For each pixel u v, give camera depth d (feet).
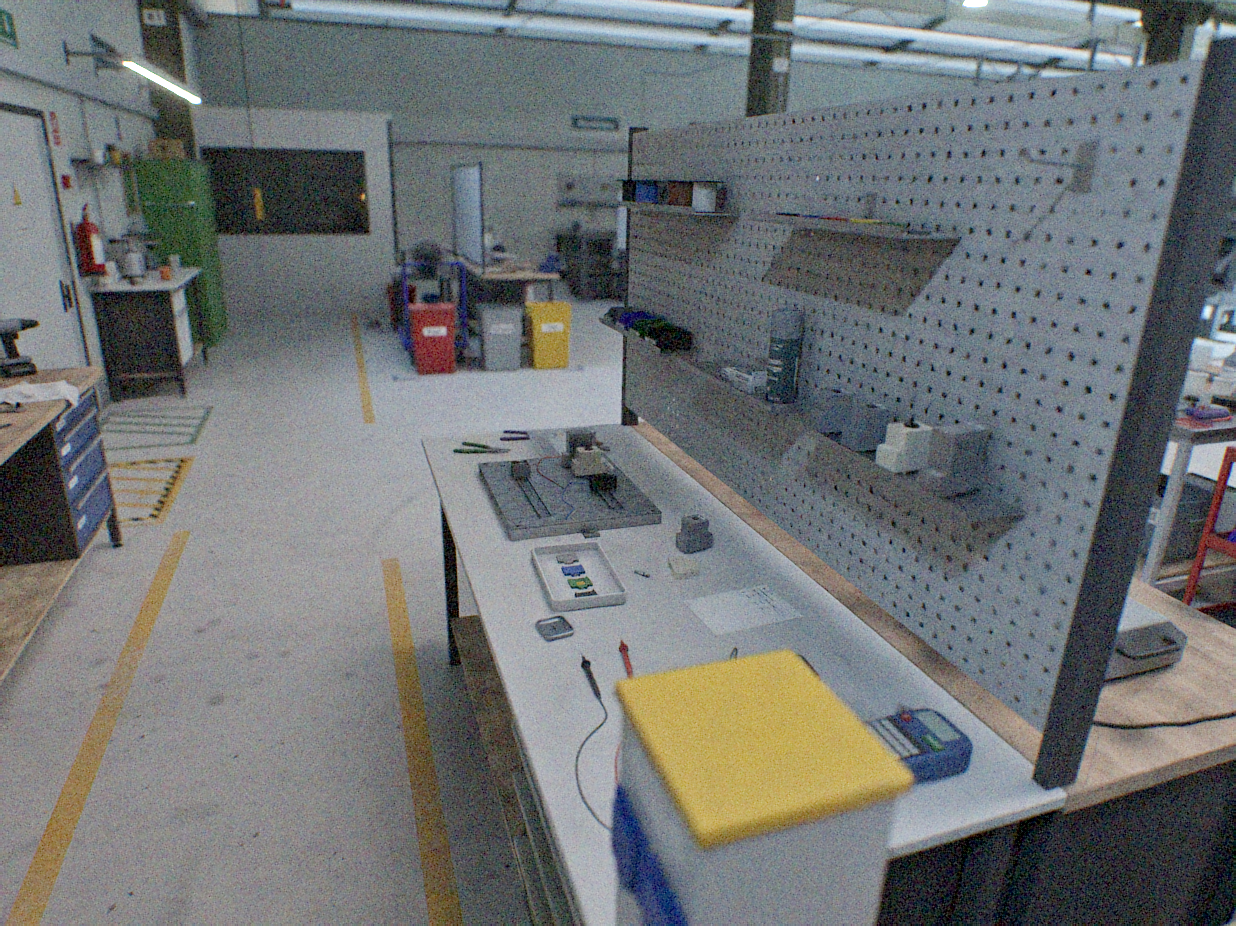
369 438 18.026
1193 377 11.606
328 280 34.400
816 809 2.113
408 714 8.786
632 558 6.171
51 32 17.886
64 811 7.259
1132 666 4.716
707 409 7.238
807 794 2.135
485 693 8.078
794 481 5.897
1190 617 5.494
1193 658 4.999
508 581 5.765
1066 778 3.868
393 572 11.945
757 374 5.820
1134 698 4.585
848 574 5.333
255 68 39.696
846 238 5.034
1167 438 3.297
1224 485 9.525
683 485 7.695
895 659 4.927
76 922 6.172
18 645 8.609
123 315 19.855
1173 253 3.027
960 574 4.317
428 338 23.540
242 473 15.714
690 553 6.281
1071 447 3.568
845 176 4.985
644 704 2.492
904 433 4.216
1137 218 3.168
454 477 7.738
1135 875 4.877
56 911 6.256
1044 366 3.671
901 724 4.068
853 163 4.896
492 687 8.177
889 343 4.723
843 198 5.026
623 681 2.605
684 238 7.394
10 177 12.571
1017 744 4.182
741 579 5.887
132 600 10.934
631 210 8.654
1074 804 3.881
